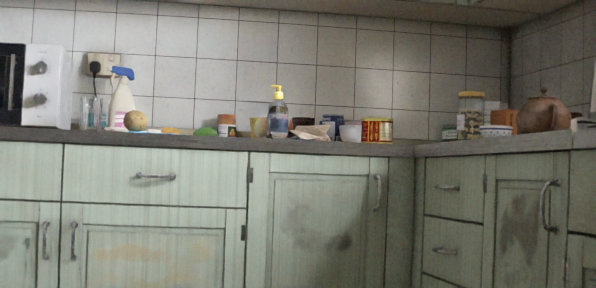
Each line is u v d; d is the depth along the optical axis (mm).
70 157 2190
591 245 1366
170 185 2236
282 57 2915
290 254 2291
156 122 2825
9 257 2151
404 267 2348
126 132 2212
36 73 2330
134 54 2821
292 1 2773
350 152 2323
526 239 1626
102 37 2803
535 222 1590
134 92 2816
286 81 2914
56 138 2177
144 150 2227
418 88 3002
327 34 2948
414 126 2993
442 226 2118
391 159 2354
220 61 2874
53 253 2171
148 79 2826
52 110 2334
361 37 2971
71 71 2633
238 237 2264
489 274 1797
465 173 1976
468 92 2335
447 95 3022
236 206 2267
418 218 2322
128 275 2207
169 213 2233
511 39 3067
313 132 2465
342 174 2326
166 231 2235
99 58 2769
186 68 2852
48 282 2166
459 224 1998
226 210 2262
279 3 2813
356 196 2332
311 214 2306
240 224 2267
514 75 3029
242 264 2263
